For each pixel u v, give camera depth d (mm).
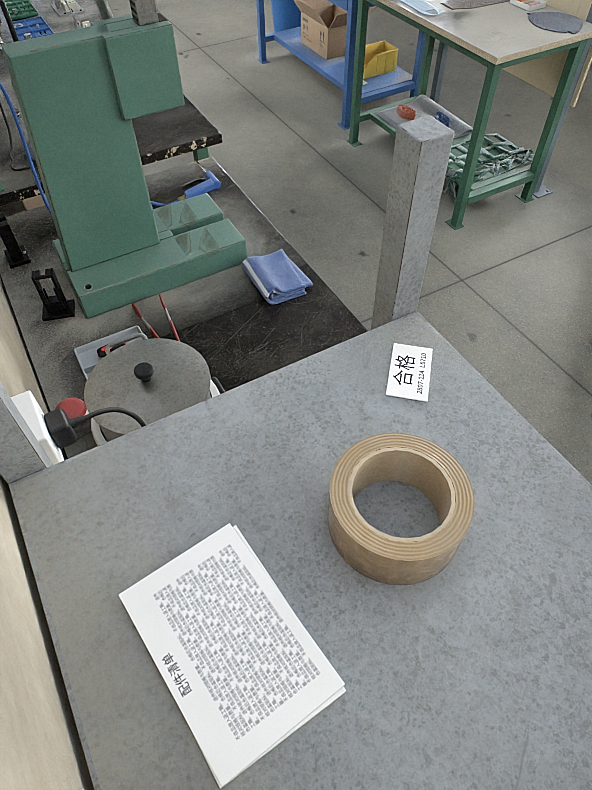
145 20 1069
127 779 370
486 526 475
